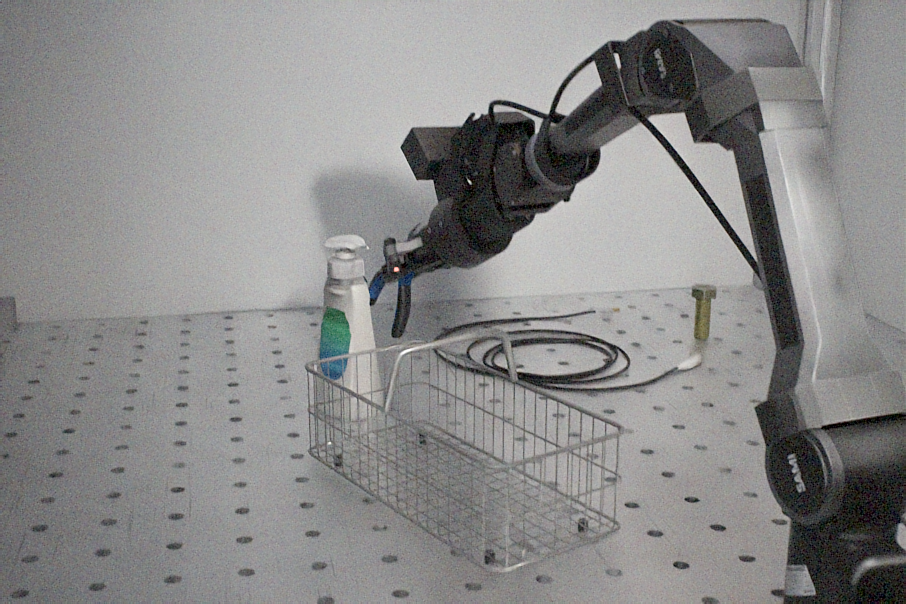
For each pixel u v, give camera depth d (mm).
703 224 1605
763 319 1476
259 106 1445
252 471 1016
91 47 1388
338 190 1492
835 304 719
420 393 1209
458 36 1471
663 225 1594
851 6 1499
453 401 1186
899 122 1408
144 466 1027
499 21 1477
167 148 1436
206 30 1409
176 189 1451
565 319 1475
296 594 813
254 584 826
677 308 1525
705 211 1601
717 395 1205
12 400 1188
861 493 696
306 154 1472
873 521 716
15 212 1420
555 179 996
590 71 1517
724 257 1625
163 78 1413
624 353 1326
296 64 1440
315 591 817
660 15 1516
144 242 1460
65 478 1002
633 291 1608
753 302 1554
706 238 1612
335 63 1450
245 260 1491
